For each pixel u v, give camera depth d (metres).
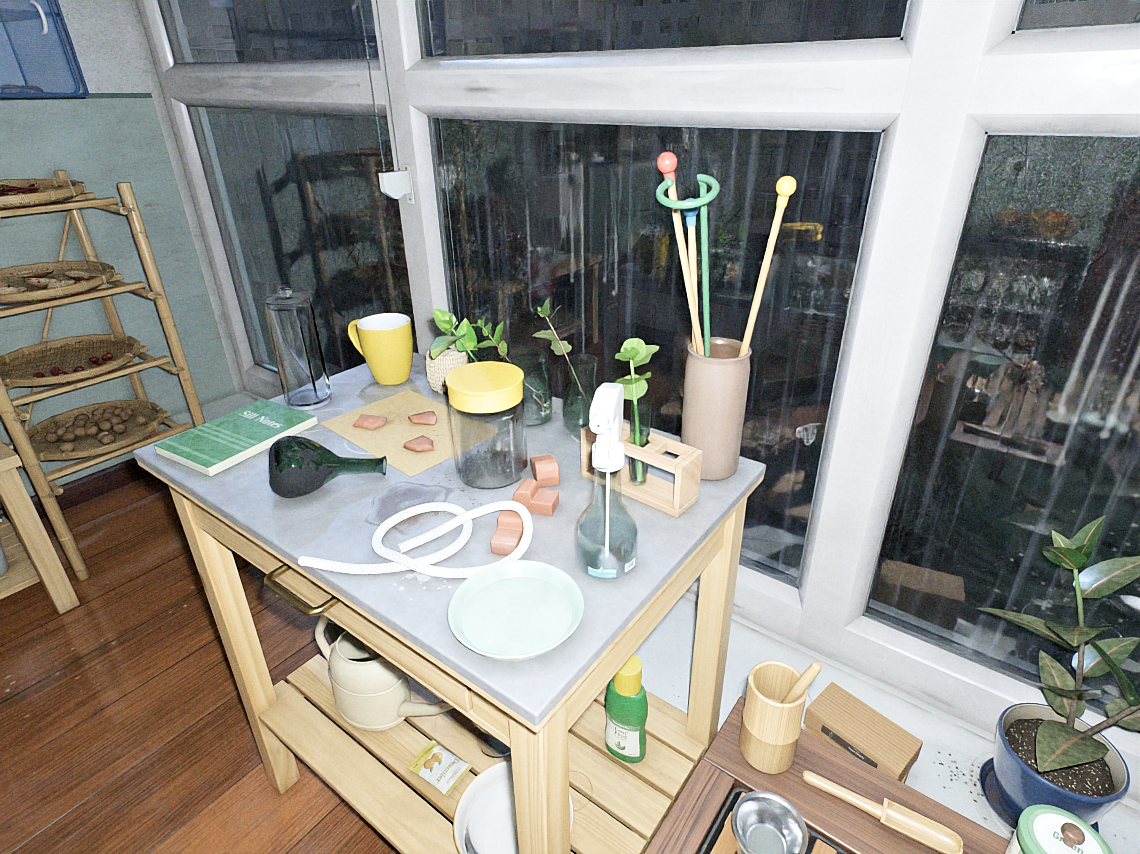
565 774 0.669
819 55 0.956
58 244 1.956
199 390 2.391
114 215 2.047
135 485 2.265
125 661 1.582
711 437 0.829
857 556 1.210
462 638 0.604
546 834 0.671
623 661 0.747
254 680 1.157
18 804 1.281
